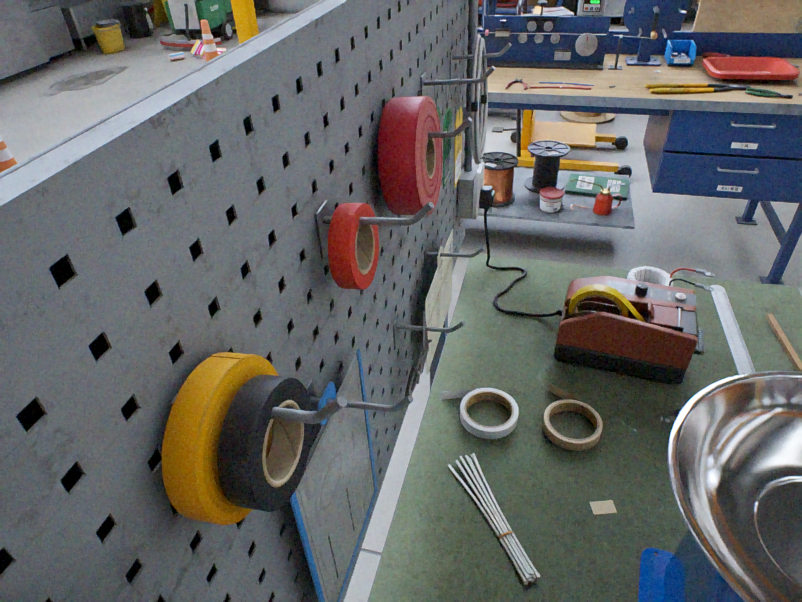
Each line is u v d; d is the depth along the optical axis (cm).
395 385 79.4
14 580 20.9
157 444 28.2
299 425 32.2
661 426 92.6
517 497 83.4
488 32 253.8
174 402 27.8
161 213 26.3
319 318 47.6
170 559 30.6
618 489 83.7
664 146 227.6
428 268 92.5
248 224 34.2
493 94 230.6
